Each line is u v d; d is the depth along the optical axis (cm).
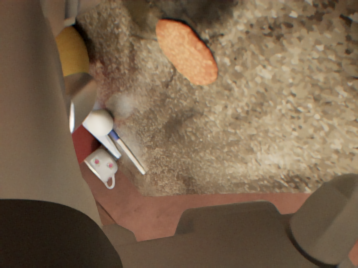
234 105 21.2
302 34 10.8
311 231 6.5
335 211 7.0
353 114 12.1
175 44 19.5
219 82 20.4
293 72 13.6
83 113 15.0
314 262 6.2
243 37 14.5
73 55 30.8
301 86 14.0
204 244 5.9
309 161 18.5
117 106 48.0
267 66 15.0
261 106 18.6
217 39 16.5
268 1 10.6
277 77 15.0
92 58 38.4
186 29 17.4
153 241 5.8
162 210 112.0
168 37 19.4
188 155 38.6
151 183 76.7
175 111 31.2
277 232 6.4
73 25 33.0
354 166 14.8
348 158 14.8
